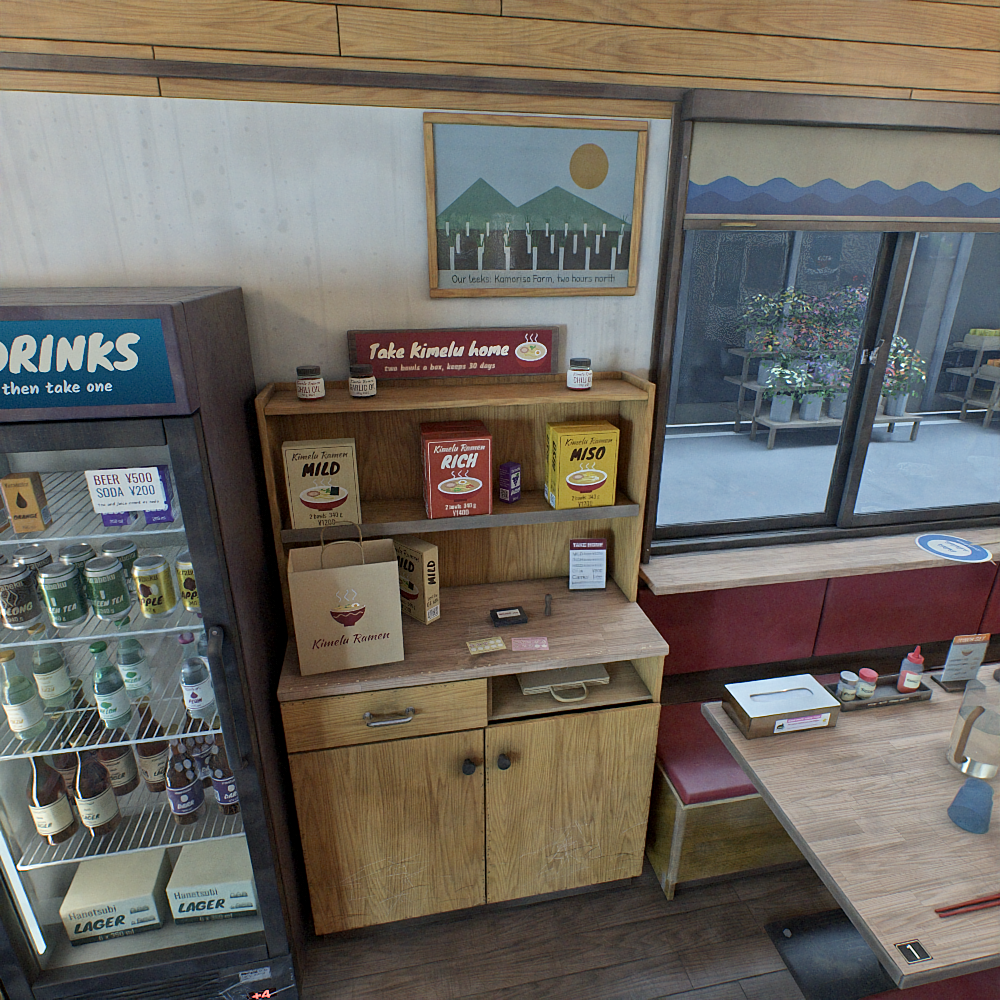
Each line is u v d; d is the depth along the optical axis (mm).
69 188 1358
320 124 1404
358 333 1541
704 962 1729
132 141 1350
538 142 1494
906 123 1585
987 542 2094
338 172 1444
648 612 1990
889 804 1372
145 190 1386
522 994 1654
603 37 1448
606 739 1655
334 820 1578
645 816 1788
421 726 1525
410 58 1391
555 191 1540
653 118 1534
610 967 1717
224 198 1419
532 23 1412
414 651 1557
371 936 1793
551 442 1636
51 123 1312
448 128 1448
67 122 1317
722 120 1515
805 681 1658
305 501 1501
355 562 1533
